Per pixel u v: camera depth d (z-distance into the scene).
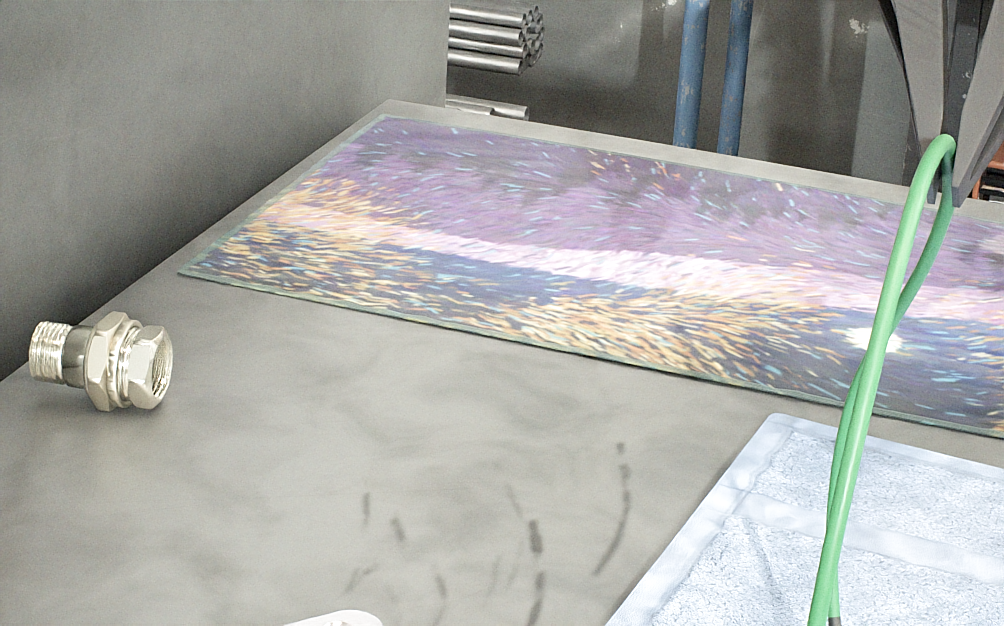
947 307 0.771
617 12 2.958
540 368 0.700
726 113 2.774
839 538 0.325
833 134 2.911
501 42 2.767
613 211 0.848
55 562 0.559
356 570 0.567
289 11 0.882
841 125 2.901
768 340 0.731
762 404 0.683
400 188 0.860
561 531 0.594
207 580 0.556
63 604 0.539
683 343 0.725
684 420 0.668
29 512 0.585
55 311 0.726
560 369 0.700
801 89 2.902
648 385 0.692
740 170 0.911
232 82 0.838
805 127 2.922
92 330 0.642
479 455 0.637
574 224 0.831
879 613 0.550
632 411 0.672
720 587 0.560
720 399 0.685
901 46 0.381
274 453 0.630
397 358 0.701
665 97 2.983
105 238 0.754
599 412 0.670
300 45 0.901
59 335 0.646
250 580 0.558
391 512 0.599
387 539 0.584
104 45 0.723
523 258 0.793
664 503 0.614
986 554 0.584
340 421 0.654
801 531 0.593
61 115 0.703
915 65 0.375
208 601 0.546
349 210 0.832
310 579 0.561
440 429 0.652
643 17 2.947
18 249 0.691
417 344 0.713
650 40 2.957
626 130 3.025
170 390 0.667
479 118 0.960
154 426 0.642
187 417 0.650
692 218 0.846
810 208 0.867
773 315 0.753
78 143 0.719
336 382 0.681
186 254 0.780
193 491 0.604
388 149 0.908
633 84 2.993
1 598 0.539
